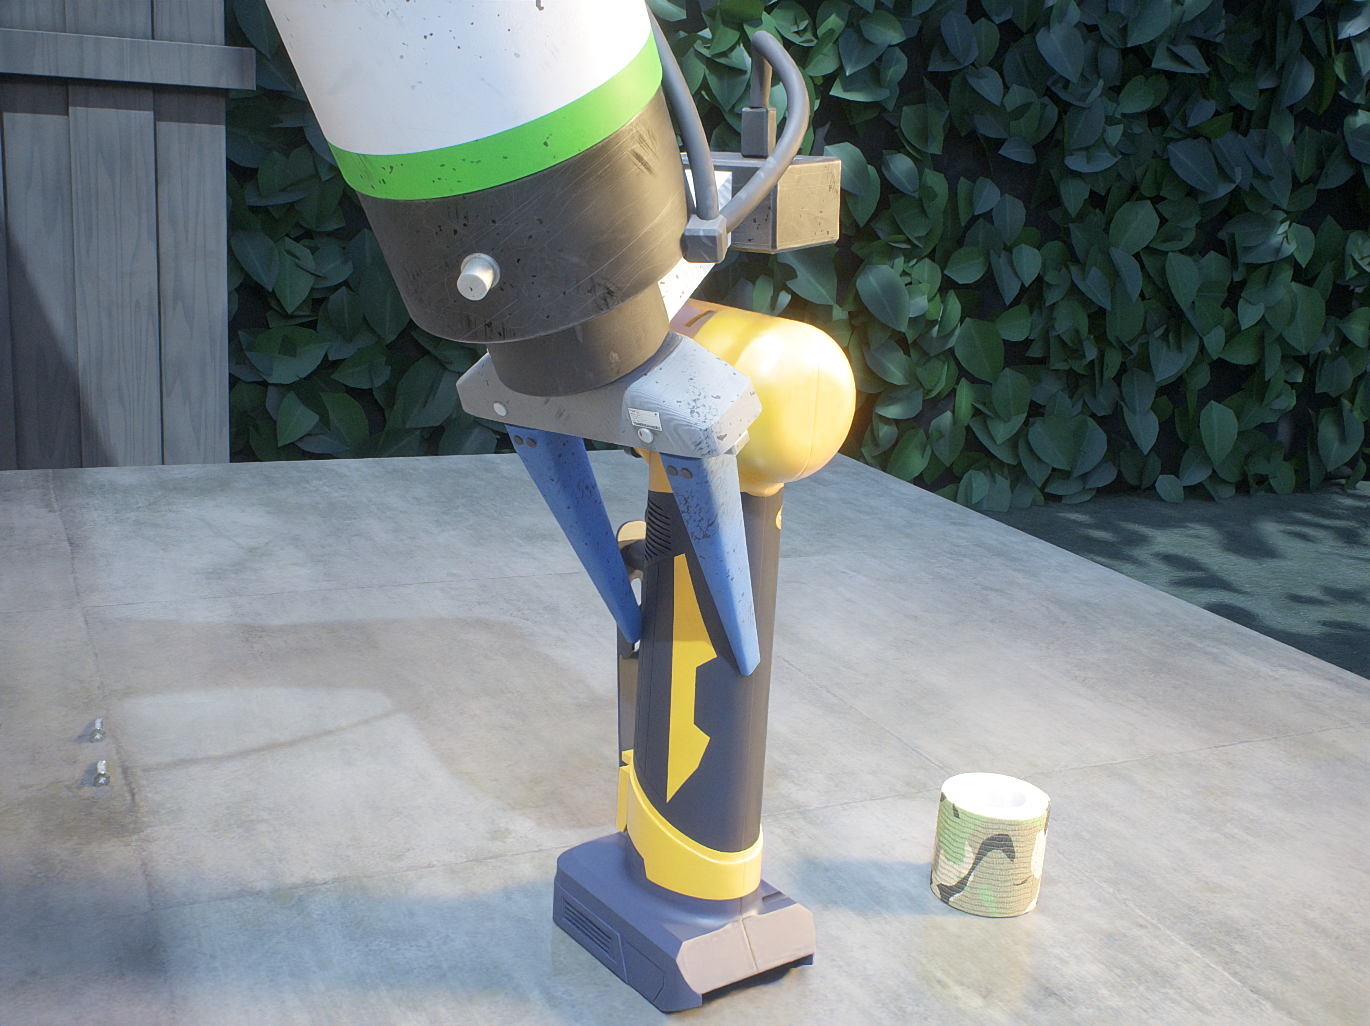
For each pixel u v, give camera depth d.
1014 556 1.302
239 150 3.550
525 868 0.705
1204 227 4.953
